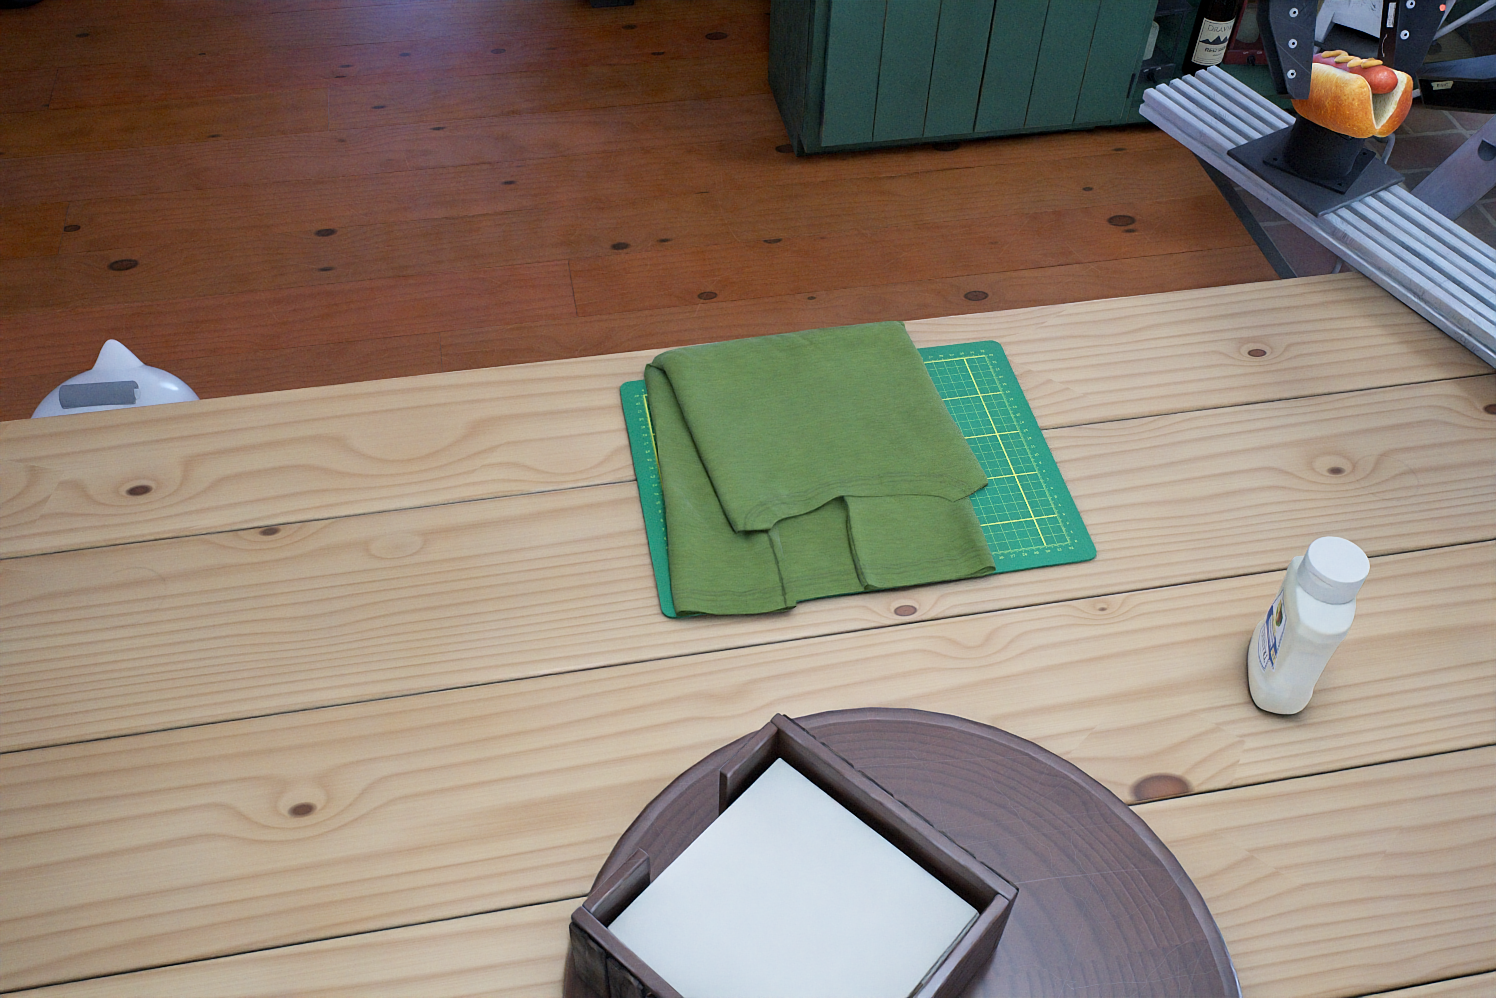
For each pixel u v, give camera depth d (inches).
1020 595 43.40
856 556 43.65
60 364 92.59
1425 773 39.45
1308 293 53.63
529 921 35.88
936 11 98.94
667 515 44.48
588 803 38.20
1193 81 61.38
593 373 49.70
